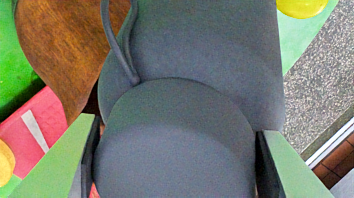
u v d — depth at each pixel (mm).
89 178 168
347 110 2704
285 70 849
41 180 148
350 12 2210
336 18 2193
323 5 669
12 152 618
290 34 798
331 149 2878
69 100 431
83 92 414
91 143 171
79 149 165
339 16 2193
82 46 430
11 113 652
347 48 2362
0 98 630
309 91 2440
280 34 788
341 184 2825
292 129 2579
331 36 2254
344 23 2238
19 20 510
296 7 669
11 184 730
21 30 502
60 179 148
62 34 449
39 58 473
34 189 144
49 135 695
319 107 2565
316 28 818
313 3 660
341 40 2304
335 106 2626
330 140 2810
